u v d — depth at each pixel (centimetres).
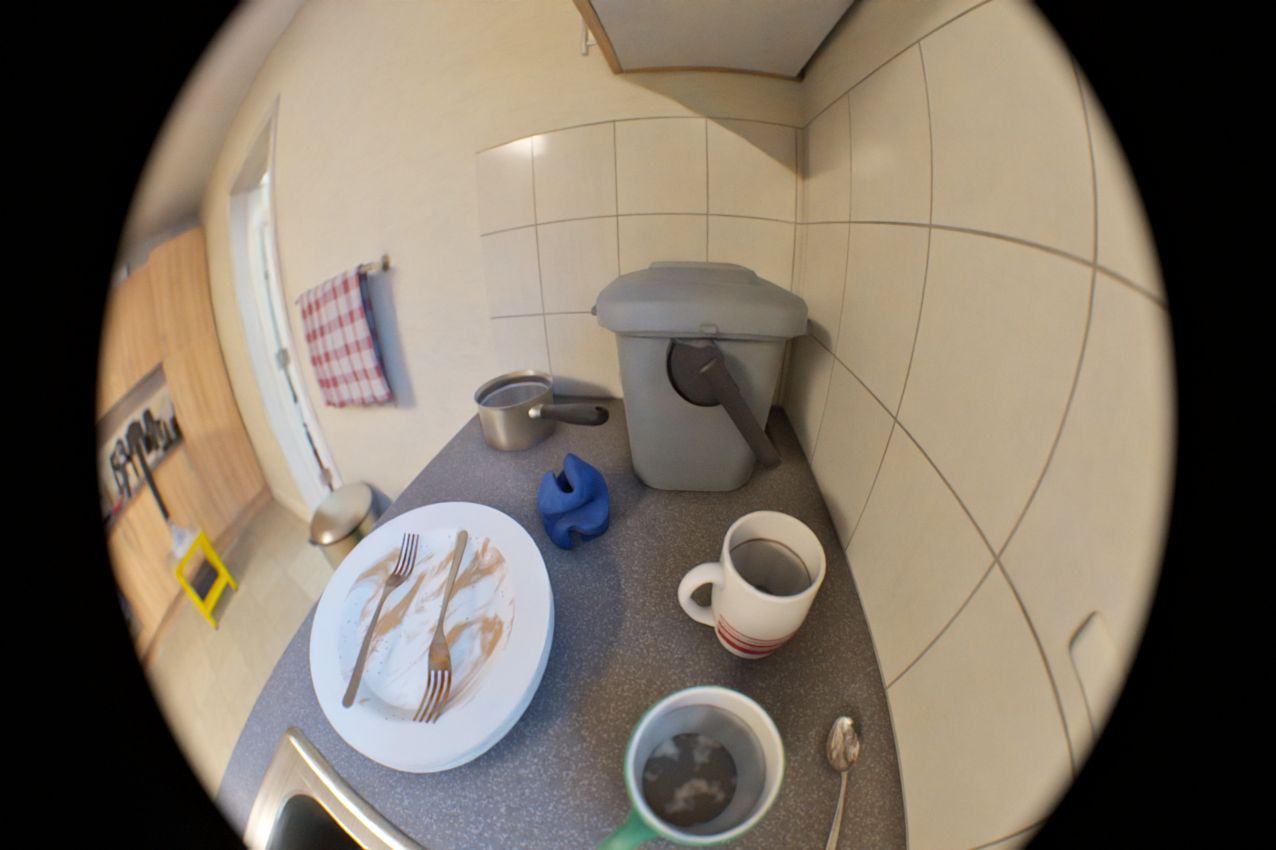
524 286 56.1
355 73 33.7
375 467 90.4
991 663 7.3
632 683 21.5
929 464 17.6
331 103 36.7
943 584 13.9
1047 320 6.2
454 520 31.4
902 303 20.9
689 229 47.9
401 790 10.8
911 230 17.9
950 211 12.7
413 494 40.0
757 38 24.3
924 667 13.2
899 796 8.8
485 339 62.7
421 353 66.7
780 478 41.6
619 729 18.3
